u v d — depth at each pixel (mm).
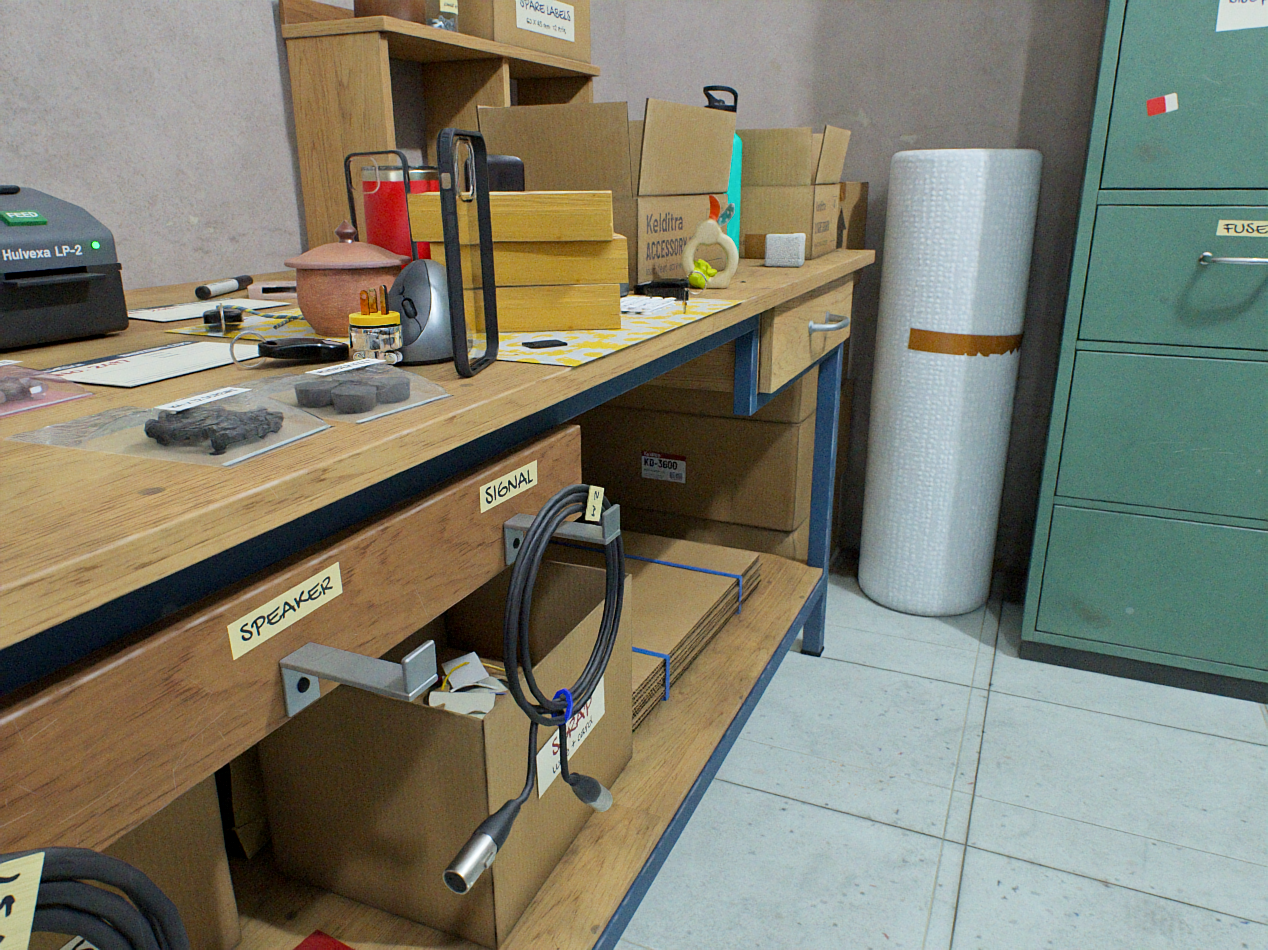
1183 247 1643
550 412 754
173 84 1238
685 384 1343
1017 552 2400
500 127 1157
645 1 2393
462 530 621
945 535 2103
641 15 2408
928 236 1936
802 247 1438
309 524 514
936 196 1906
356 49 1339
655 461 2134
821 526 1913
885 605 2224
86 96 1132
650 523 2194
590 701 1135
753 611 1748
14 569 333
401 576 566
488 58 1618
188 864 915
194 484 426
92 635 400
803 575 1906
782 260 1440
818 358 1539
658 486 2150
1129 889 1345
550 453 722
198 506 397
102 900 336
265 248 1417
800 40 2265
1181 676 1863
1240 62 1536
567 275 833
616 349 750
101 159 1159
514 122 1145
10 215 752
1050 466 1841
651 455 2134
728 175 1363
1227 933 1266
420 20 1424
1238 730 1729
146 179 1219
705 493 2102
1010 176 1869
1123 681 1900
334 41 1351
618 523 651
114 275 819
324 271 787
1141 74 1597
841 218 2064
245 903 1048
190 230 1291
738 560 1797
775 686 1889
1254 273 1611
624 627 1218
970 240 1904
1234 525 1736
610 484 2206
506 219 796
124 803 403
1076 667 1945
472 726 900
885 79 2212
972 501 2082
